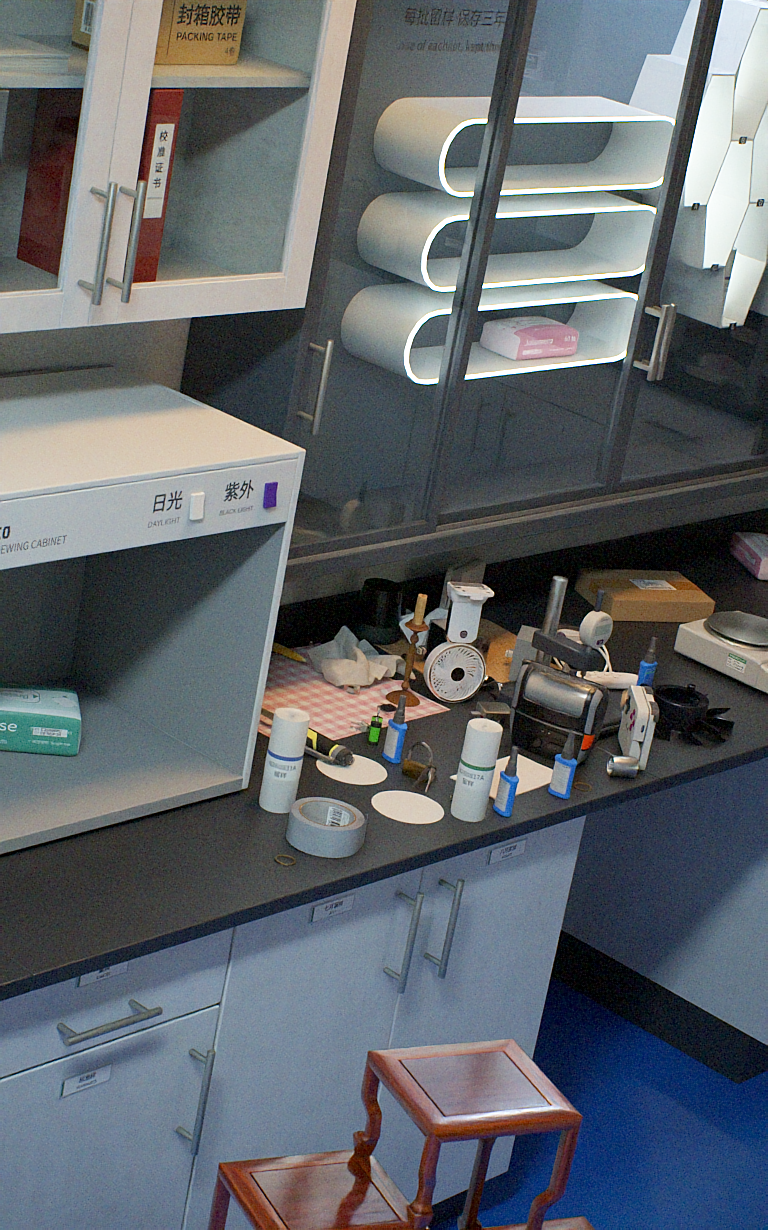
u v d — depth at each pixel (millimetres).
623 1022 5388
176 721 4115
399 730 4231
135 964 3634
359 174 4388
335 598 4742
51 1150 3647
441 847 3991
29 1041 3531
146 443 3759
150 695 4147
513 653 4657
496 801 4144
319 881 3812
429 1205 3196
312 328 4105
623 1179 4829
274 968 3870
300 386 4123
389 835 3997
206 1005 3783
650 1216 4729
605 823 5363
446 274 4509
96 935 3546
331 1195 3236
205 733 4074
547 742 4371
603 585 5107
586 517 4817
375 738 4296
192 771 4016
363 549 4385
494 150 4288
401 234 4375
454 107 4394
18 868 3688
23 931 3522
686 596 5132
